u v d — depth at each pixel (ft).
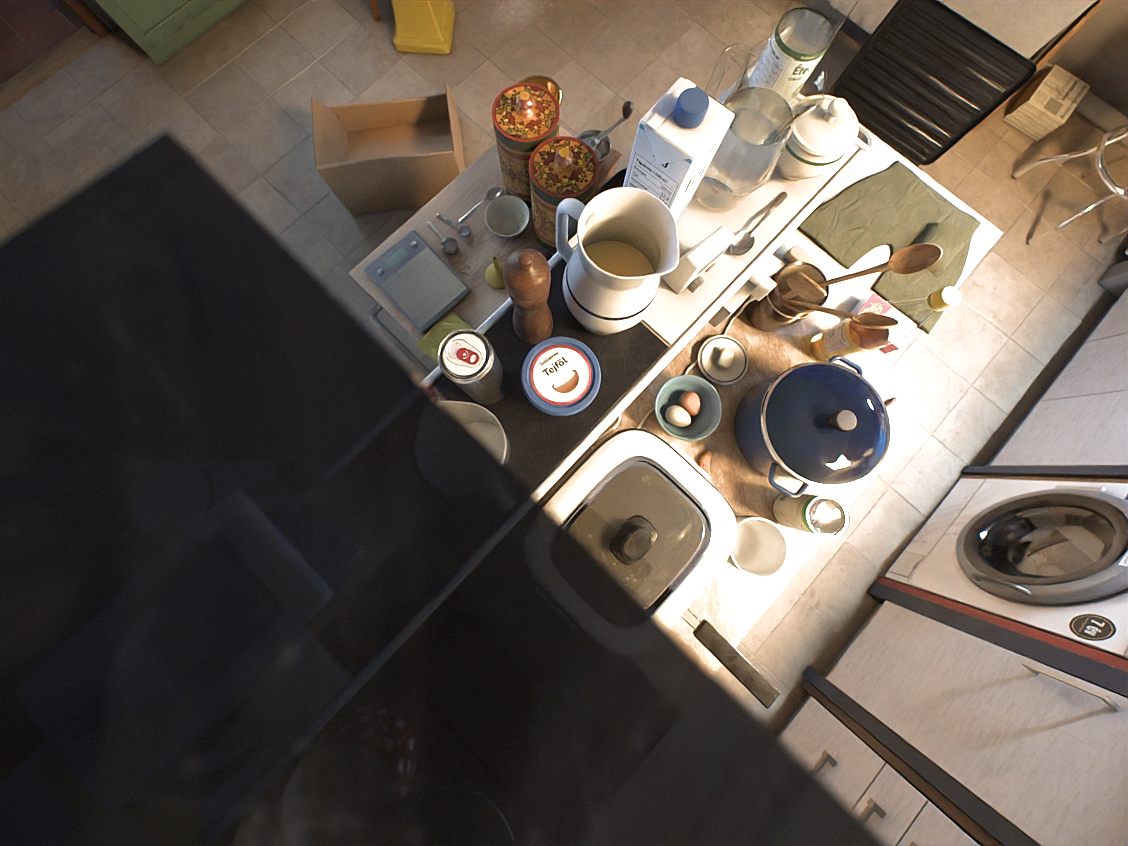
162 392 5.758
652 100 6.604
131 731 0.745
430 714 2.383
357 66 6.669
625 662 2.437
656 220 1.278
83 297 5.982
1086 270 6.168
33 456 4.490
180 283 6.030
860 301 2.989
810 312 2.407
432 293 2.897
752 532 2.557
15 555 4.278
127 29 6.029
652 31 6.824
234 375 5.806
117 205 6.228
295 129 6.468
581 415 1.674
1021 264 6.176
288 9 6.843
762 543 2.523
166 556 0.796
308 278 6.056
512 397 1.684
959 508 5.240
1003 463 5.199
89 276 6.036
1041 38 5.281
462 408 1.675
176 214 6.211
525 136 2.459
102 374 5.795
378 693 2.335
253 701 1.491
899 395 2.738
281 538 0.816
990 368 5.904
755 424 2.389
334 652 1.520
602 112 6.560
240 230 6.175
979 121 5.459
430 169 5.548
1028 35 5.338
